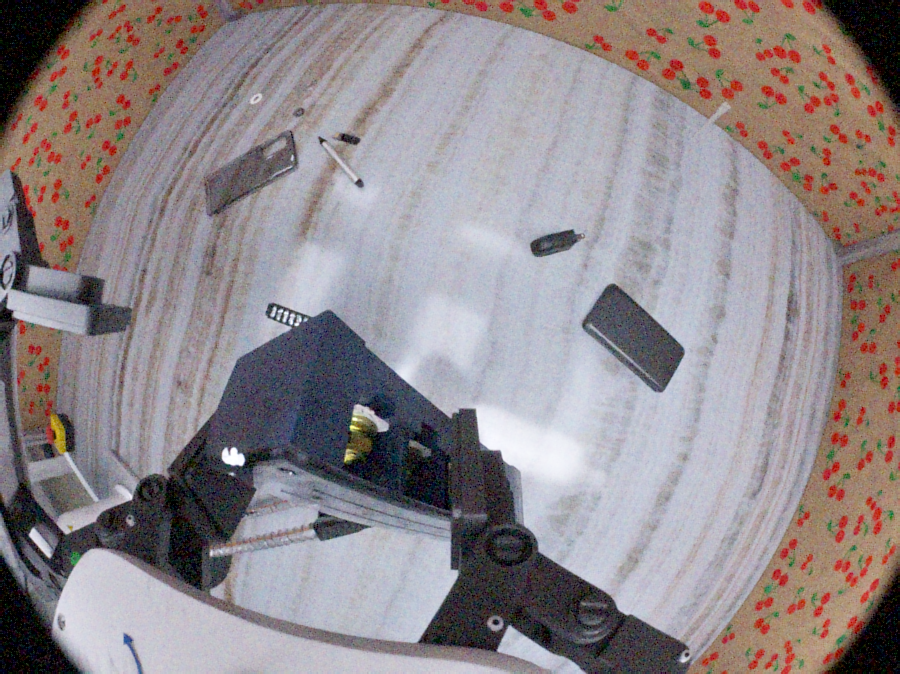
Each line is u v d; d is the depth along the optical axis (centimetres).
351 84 39.1
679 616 34.6
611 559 35.6
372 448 8.8
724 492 35.7
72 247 35.3
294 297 37.5
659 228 37.6
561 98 38.7
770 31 12.9
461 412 9.2
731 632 31.0
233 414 7.0
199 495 6.4
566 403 36.7
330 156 38.4
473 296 37.3
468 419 8.9
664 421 36.4
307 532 24.0
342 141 38.5
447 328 37.2
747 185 38.0
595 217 37.7
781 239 37.5
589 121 38.4
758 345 36.7
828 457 31.8
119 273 38.2
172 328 37.6
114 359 37.5
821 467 32.8
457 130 38.4
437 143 38.3
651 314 37.1
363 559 35.9
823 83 12.0
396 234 37.8
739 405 36.4
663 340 35.4
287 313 36.5
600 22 31.8
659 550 35.5
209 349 37.3
